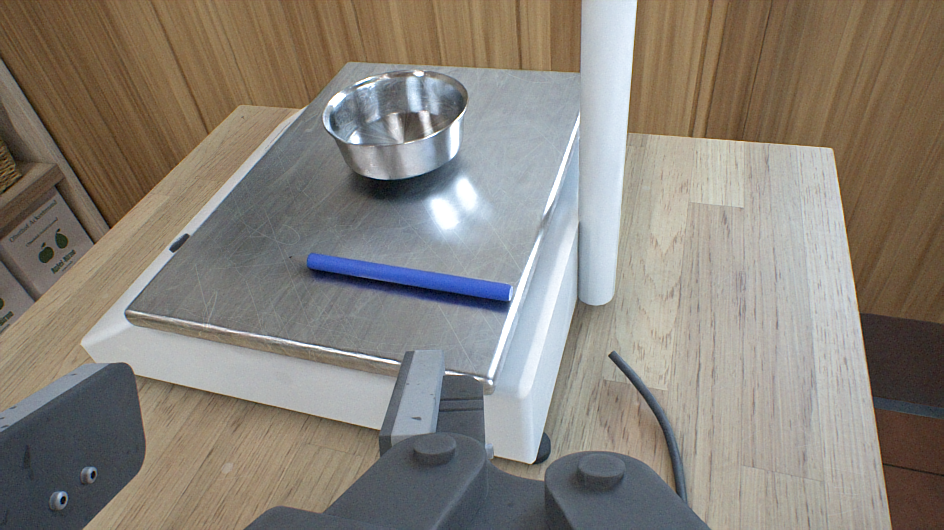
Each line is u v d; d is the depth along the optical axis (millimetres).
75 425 102
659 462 385
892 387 1373
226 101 1294
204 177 663
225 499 396
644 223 541
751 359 431
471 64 1072
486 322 340
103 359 454
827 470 370
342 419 406
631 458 71
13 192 1475
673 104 1014
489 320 341
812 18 923
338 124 450
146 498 403
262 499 394
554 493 65
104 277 563
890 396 1393
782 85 1002
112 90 1370
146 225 613
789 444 384
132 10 1204
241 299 372
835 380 413
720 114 995
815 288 470
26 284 1586
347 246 396
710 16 910
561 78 521
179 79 1290
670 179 580
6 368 496
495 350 326
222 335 358
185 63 1256
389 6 1043
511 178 430
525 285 360
